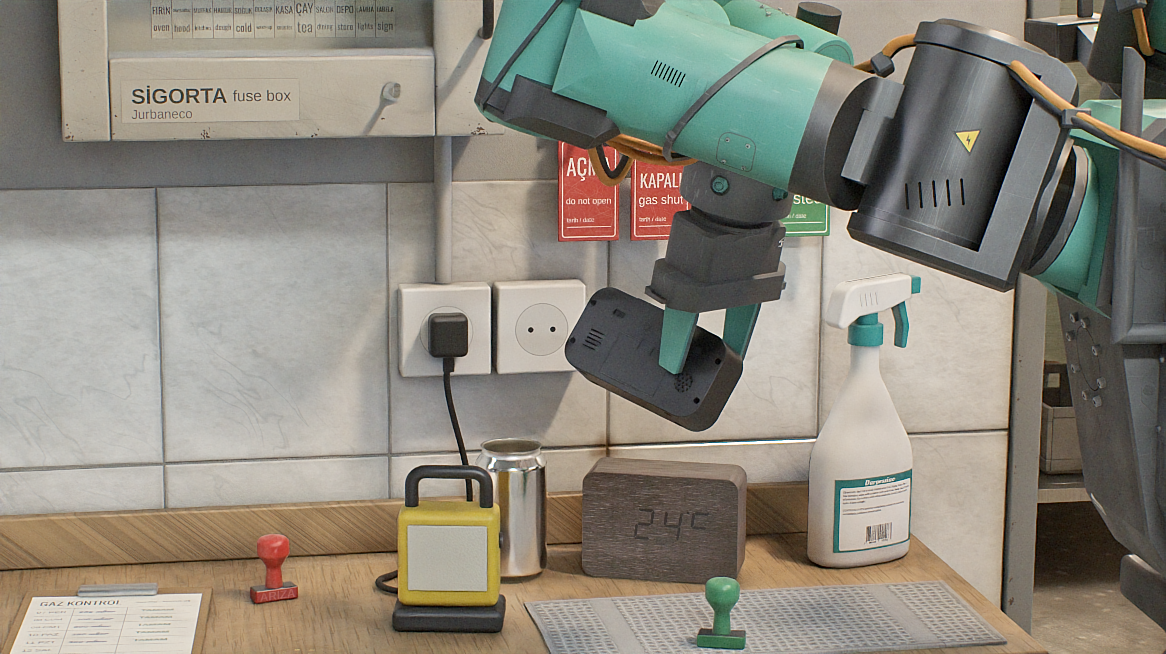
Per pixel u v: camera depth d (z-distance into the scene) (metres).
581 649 1.981
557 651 1.975
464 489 2.280
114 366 2.195
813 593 2.135
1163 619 1.586
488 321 2.219
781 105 1.495
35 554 2.197
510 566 2.162
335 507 2.241
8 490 2.199
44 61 2.131
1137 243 1.473
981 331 2.346
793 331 2.310
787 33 1.752
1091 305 1.500
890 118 1.515
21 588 2.144
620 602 2.107
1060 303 1.597
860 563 2.221
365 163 2.202
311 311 2.219
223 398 2.219
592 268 2.261
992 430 2.370
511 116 1.555
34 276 2.165
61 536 2.198
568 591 2.146
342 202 2.204
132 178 2.165
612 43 1.510
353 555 2.251
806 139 1.495
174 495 2.229
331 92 2.049
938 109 1.485
